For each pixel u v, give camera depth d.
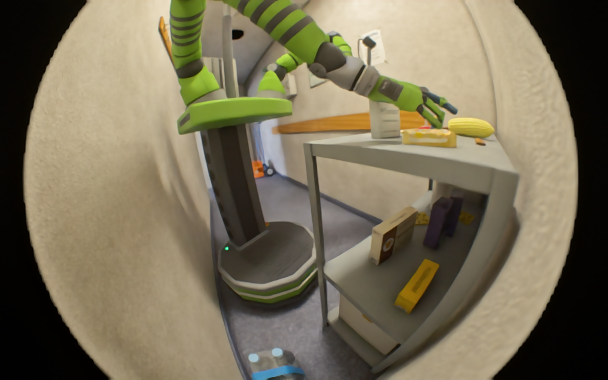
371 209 1.473
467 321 0.076
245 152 0.930
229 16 0.568
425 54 0.657
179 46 0.305
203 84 0.478
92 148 0.147
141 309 0.159
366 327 0.432
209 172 0.854
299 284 0.752
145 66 0.387
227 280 0.730
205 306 0.518
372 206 1.454
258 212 1.042
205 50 1.945
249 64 3.055
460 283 0.122
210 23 1.305
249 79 3.846
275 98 0.696
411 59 0.755
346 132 1.519
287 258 0.843
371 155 0.237
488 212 0.096
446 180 0.143
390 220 0.481
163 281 0.312
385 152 0.213
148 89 0.458
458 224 0.524
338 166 1.757
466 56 0.436
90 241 0.105
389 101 0.261
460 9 0.273
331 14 1.110
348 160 0.284
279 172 3.419
